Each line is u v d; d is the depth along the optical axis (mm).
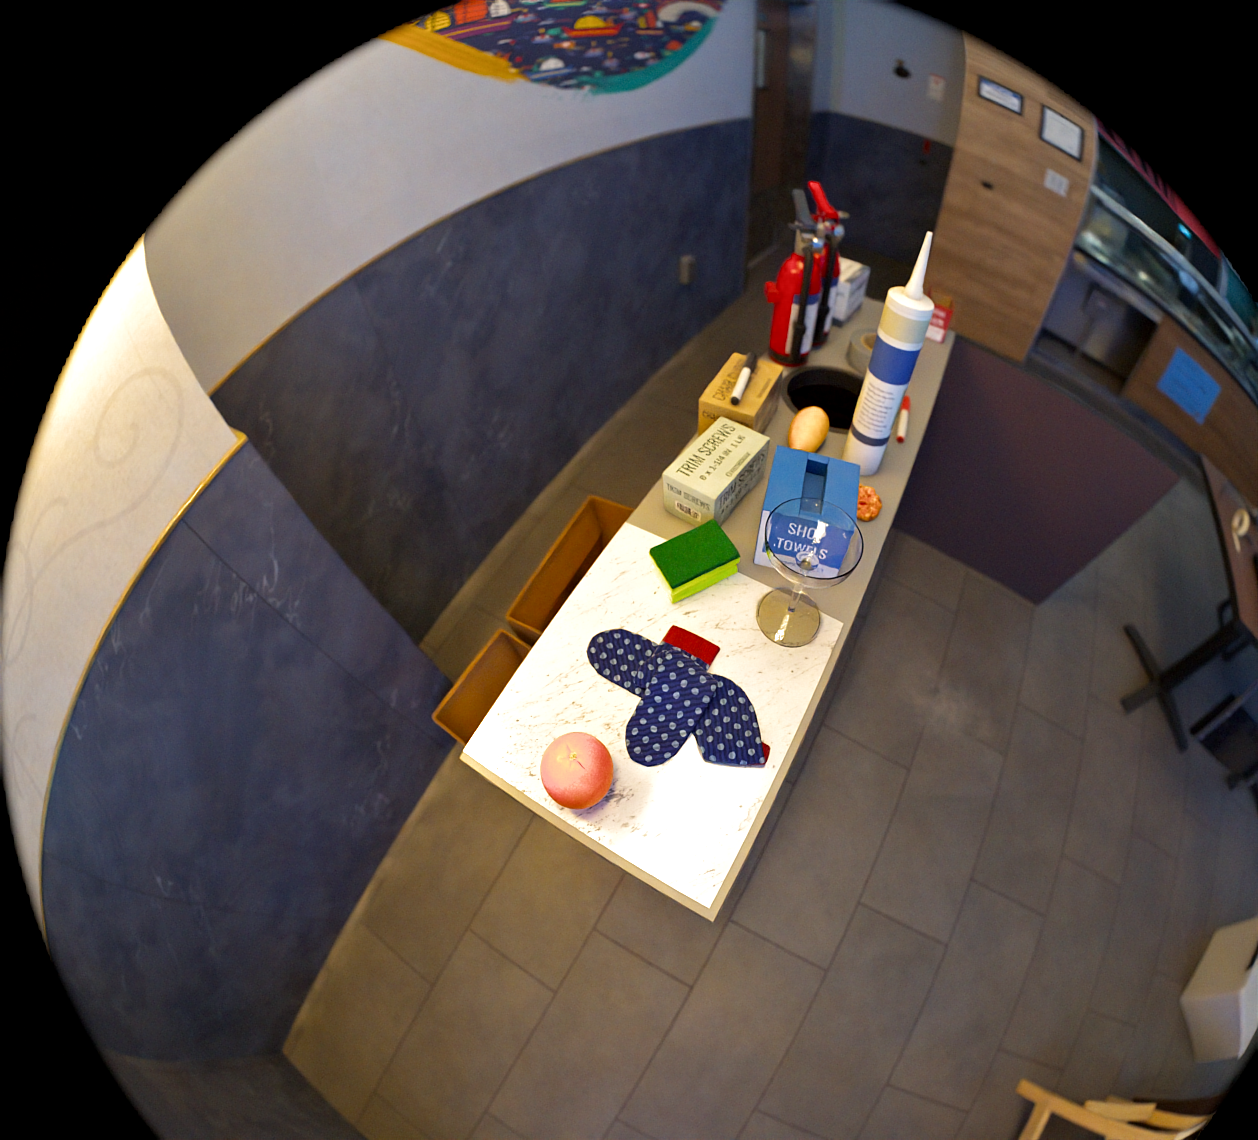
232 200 388
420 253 894
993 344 2379
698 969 1201
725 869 512
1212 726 932
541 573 1369
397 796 1279
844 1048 1098
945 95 1537
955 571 1694
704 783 550
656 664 590
